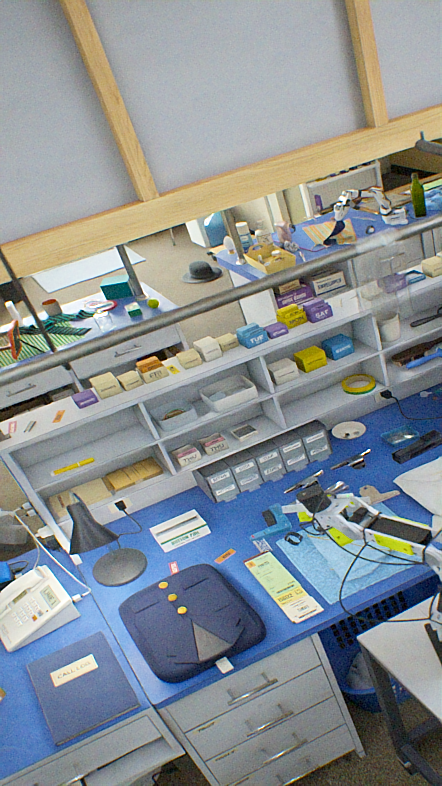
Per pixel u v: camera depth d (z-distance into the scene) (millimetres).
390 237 1349
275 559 2134
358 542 2118
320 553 2124
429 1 1827
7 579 2235
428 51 1893
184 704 1895
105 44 1588
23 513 3920
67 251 1744
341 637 2716
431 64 1915
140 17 1588
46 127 1625
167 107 1706
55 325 3796
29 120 1604
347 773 2381
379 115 1888
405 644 1839
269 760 2116
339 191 5726
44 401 3992
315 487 1729
